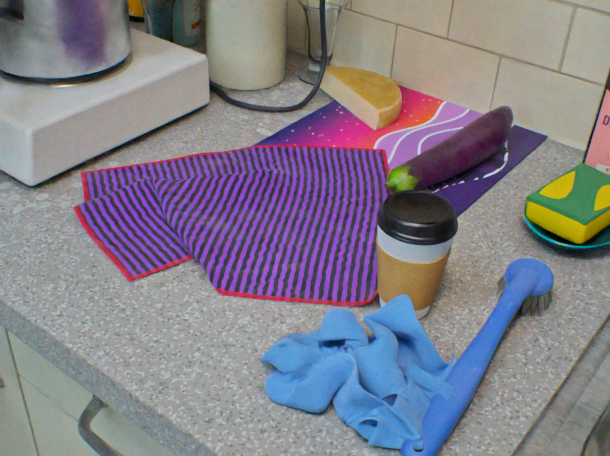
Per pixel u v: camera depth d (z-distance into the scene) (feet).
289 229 2.479
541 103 3.061
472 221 2.585
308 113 3.192
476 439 1.827
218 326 2.113
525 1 2.914
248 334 2.091
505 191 2.750
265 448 1.781
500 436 1.838
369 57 3.487
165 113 2.967
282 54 3.349
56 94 2.696
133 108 2.821
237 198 2.578
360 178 2.756
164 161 2.817
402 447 1.757
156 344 2.046
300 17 3.634
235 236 2.419
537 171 2.876
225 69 3.299
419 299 2.085
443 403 1.835
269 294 2.227
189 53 3.041
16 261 2.311
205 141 2.962
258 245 2.404
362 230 2.491
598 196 2.442
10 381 2.836
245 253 2.368
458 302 2.237
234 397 1.905
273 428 1.830
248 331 2.101
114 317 2.126
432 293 2.098
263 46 3.238
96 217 2.481
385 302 2.136
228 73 3.304
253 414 1.863
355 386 1.779
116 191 2.548
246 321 2.134
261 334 2.093
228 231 2.436
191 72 2.994
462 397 1.852
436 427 1.785
